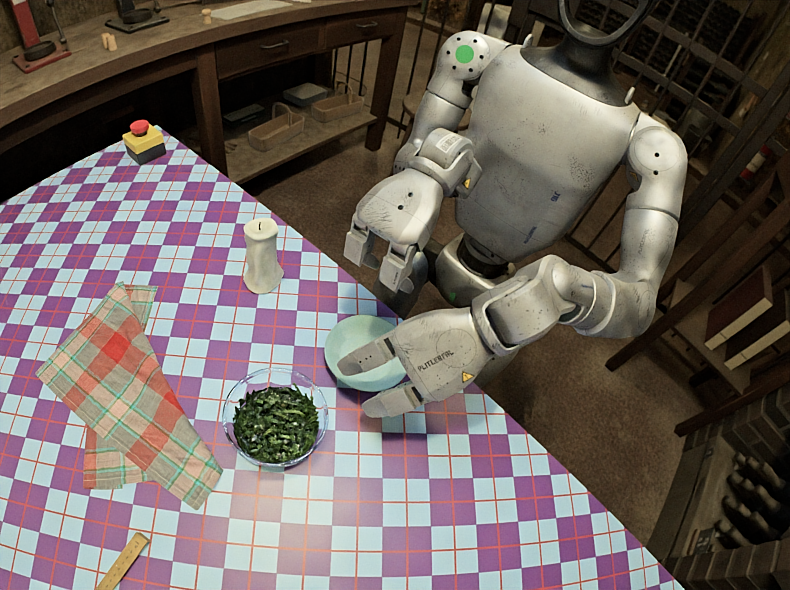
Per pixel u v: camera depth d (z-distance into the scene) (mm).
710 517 859
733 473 883
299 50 1287
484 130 454
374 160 2084
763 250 2035
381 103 1857
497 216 523
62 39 913
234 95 1915
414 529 422
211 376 522
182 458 455
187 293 594
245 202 709
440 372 355
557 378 1390
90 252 638
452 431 489
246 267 625
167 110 1709
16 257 632
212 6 1135
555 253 1764
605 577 374
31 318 562
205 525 420
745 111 1912
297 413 461
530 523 421
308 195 1893
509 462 465
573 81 346
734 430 961
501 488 447
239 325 566
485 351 331
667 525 989
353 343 551
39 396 493
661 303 1466
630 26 256
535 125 394
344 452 473
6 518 400
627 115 329
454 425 493
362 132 2248
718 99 2475
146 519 418
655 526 1049
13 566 369
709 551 765
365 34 1427
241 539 413
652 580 363
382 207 405
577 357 1444
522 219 493
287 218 1798
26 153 1360
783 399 768
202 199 713
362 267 1651
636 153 333
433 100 489
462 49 425
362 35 1421
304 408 460
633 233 350
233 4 1146
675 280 1231
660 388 1366
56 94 821
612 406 1324
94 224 676
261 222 527
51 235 661
